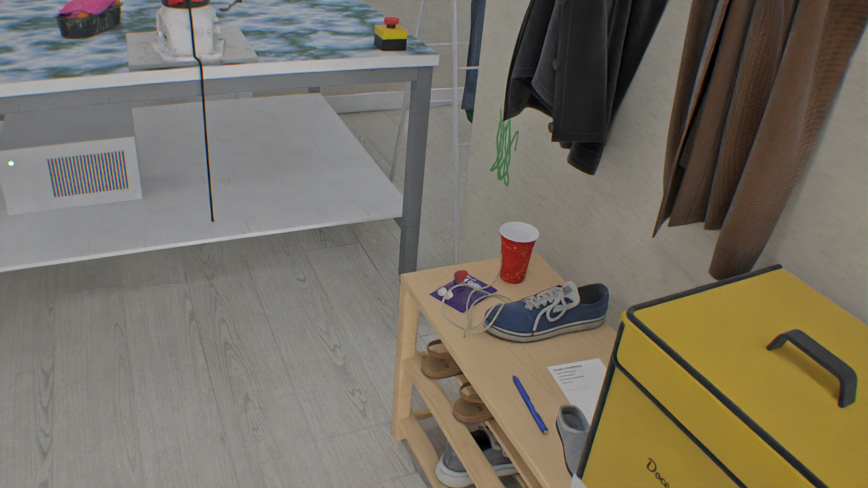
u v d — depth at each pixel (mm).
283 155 2391
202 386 1732
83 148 1899
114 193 2004
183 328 1920
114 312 1948
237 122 2616
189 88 1617
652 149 1184
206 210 2022
